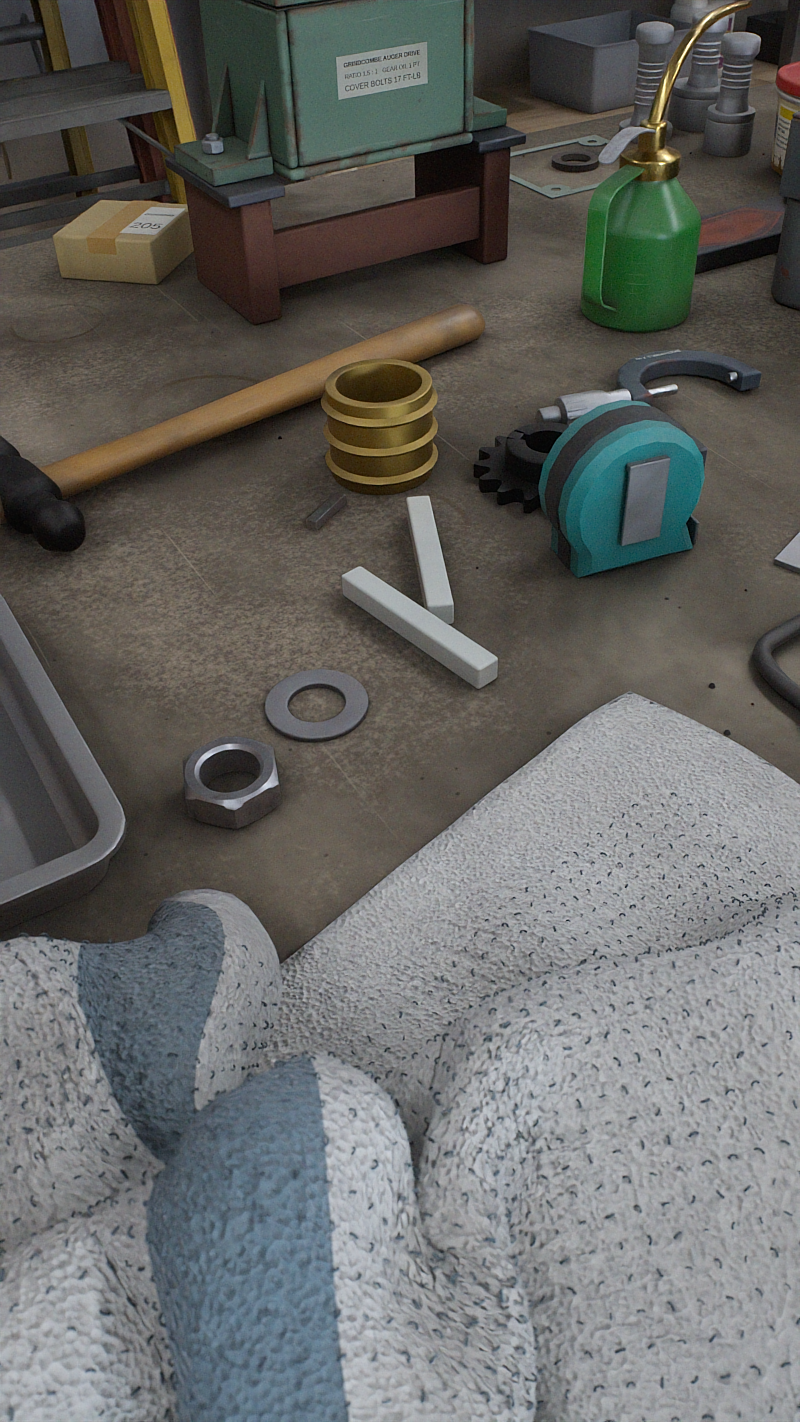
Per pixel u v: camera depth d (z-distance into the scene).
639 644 0.548
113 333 0.832
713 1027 0.313
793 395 0.728
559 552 0.599
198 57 3.014
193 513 0.647
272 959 0.368
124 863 0.457
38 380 0.779
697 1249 0.275
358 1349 0.226
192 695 0.531
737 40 1.028
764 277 0.870
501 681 0.531
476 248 0.902
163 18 2.070
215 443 0.705
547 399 0.733
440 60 0.780
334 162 0.785
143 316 0.852
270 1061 0.383
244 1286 0.220
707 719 0.508
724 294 0.848
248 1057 0.345
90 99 2.193
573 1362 0.254
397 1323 0.236
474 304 0.848
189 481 0.673
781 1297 0.266
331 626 0.566
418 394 0.627
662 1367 0.253
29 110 2.149
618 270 0.776
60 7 2.779
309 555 0.612
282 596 0.586
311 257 0.828
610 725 0.500
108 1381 0.227
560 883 0.431
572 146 1.127
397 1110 0.272
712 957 0.330
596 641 0.551
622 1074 0.304
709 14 0.740
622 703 0.510
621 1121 0.298
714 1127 0.297
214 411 0.686
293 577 0.598
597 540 0.571
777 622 0.557
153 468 0.686
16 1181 0.261
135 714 0.523
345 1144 0.252
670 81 0.731
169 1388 0.233
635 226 0.755
